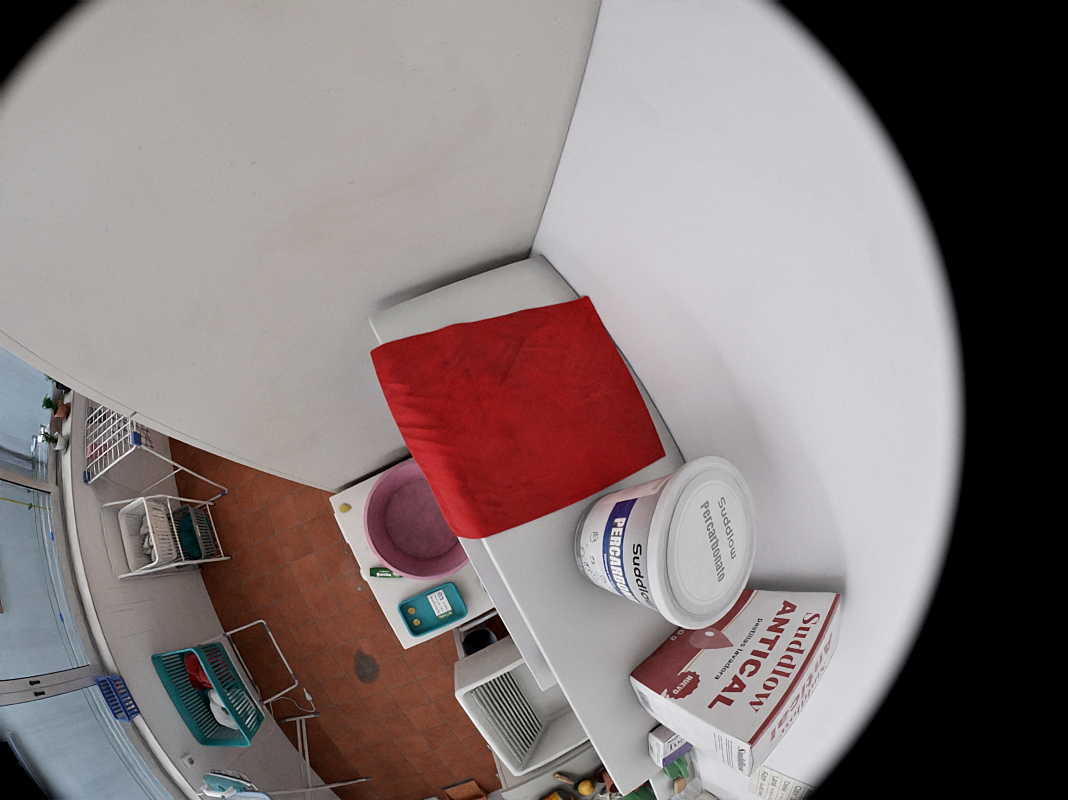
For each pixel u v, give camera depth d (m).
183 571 1.454
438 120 0.167
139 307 0.171
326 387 0.447
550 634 0.219
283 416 0.455
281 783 0.832
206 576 1.643
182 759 0.483
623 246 0.237
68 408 0.969
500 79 0.141
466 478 0.265
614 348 0.309
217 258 0.187
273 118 0.118
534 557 0.244
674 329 0.226
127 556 1.042
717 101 0.067
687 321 0.208
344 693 1.421
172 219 0.136
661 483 0.161
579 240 0.287
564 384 0.294
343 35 0.083
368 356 0.431
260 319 0.269
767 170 0.070
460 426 0.281
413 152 0.188
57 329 0.120
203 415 0.340
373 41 0.093
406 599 0.922
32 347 0.105
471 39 0.105
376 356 0.310
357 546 0.980
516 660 0.834
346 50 0.094
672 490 0.136
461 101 0.155
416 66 0.119
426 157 0.196
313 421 0.522
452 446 0.274
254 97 0.098
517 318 0.318
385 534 0.968
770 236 0.096
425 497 1.031
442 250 0.309
